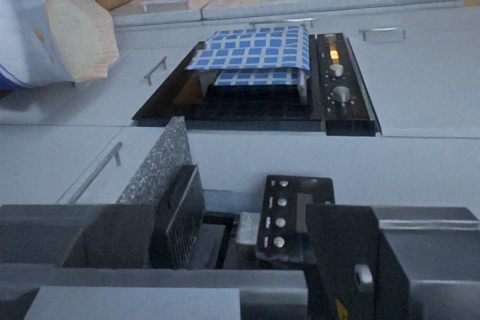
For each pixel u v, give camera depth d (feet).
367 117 2.386
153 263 1.975
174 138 2.507
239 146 2.663
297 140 2.527
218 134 2.688
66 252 0.261
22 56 3.116
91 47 3.777
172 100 3.075
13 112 3.487
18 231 0.282
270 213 2.015
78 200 2.101
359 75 3.012
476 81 2.770
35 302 0.213
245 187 2.739
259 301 0.221
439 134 2.265
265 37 3.581
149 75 3.621
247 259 2.034
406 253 0.256
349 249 0.349
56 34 3.297
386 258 0.270
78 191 1.970
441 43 3.604
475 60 3.123
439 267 0.244
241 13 5.517
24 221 0.287
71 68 3.453
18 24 3.012
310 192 2.127
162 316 0.204
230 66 3.040
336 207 0.390
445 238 0.269
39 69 3.209
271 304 0.221
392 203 2.457
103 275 0.230
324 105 2.620
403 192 2.417
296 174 2.596
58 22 3.322
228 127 2.701
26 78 3.337
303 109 2.608
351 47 3.901
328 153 2.490
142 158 2.421
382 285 0.278
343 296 0.370
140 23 6.071
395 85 2.898
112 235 0.355
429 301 0.237
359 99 2.630
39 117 3.290
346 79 2.980
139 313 0.205
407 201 2.425
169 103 3.027
